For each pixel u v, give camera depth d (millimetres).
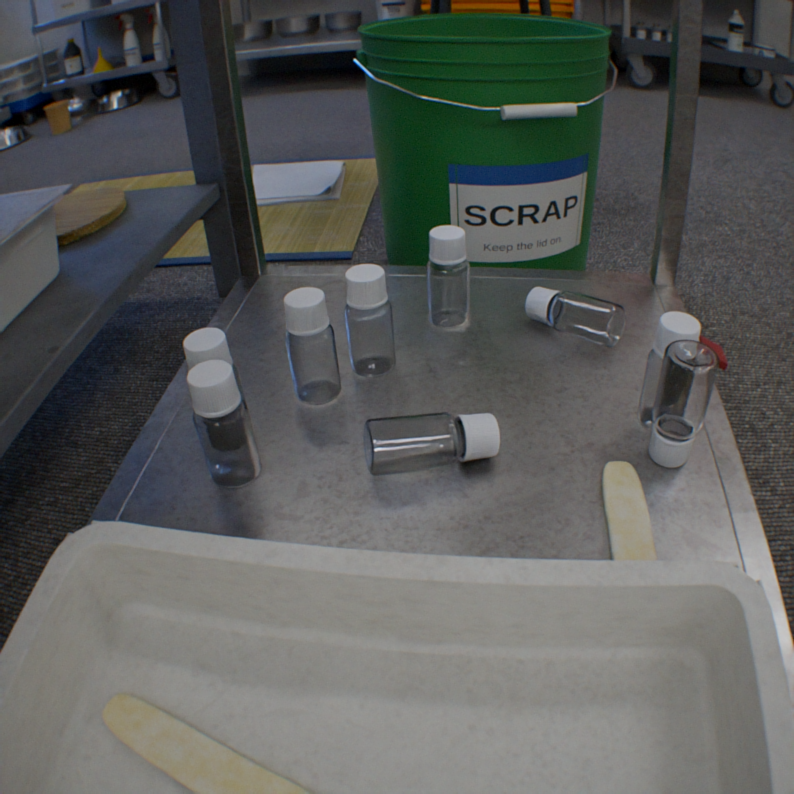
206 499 461
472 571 310
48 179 1842
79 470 755
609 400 525
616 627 317
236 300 694
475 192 791
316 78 2666
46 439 805
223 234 1006
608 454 475
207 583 340
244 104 2345
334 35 2476
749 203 1341
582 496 443
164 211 873
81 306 665
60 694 296
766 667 245
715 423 492
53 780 269
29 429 824
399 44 713
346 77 2629
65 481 739
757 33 2412
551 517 431
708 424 492
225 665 338
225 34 575
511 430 504
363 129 1878
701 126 1890
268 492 465
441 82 715
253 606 347
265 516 446
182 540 334
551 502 441
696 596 296
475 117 730
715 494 432
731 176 1490
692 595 295
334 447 500
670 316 454
